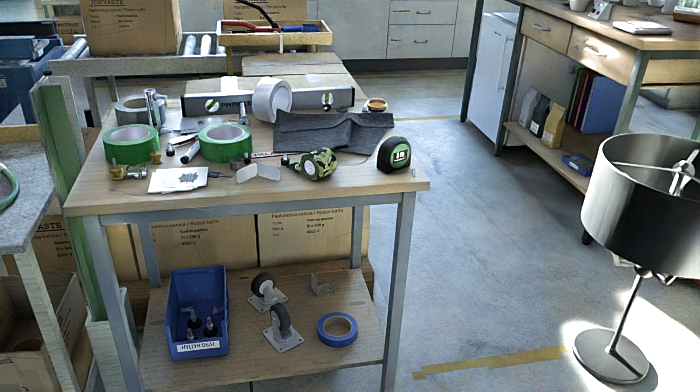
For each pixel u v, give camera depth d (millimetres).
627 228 1340
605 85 2733
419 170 1119
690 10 2230
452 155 3078
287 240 1836
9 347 1407
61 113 1083
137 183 1028
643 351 1775
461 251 2249
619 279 2117
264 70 1989
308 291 1622
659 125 3638
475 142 3254
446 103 3846
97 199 970
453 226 2417
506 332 1837
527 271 2143
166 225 1702
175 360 1359
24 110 2376
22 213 1066
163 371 1331
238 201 1011
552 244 2318
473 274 2115
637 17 2245
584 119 2840
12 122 3280
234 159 1100
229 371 1341
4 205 1070
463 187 2744
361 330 1485
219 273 1528
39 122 1053
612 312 1943
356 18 4159
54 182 1119
